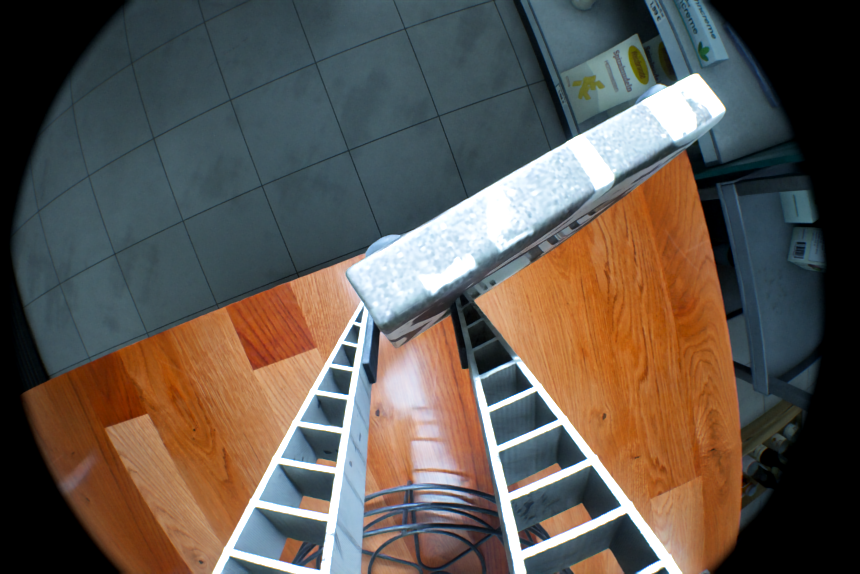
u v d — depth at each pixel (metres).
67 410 0.330
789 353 0.623
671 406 0.331
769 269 0.599
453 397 0.328
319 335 0.320
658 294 0.316
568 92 0.939
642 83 0.808
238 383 0.326
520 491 0.060
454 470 0.338
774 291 0.605
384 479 0.339
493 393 0.089
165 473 0.339
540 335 0.321
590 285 0.315
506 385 0.090
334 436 0.080
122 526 0.350
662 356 0.324
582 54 0.929
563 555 0.055
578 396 0.329
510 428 0.082
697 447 0.338
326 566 0.054
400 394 0.327
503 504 0.058
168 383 0.326
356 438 0.082
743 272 0.592
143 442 0.334
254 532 0.065
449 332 0.320
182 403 0.328
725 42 0.551
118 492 0.343
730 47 0.552
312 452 0.088
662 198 0.305
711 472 0.343
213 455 0.336
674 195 0.304
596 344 0.322
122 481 0.341
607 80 0.844
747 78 0.560
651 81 0.801
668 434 0.335
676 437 0.336
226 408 0.329
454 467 0.338
